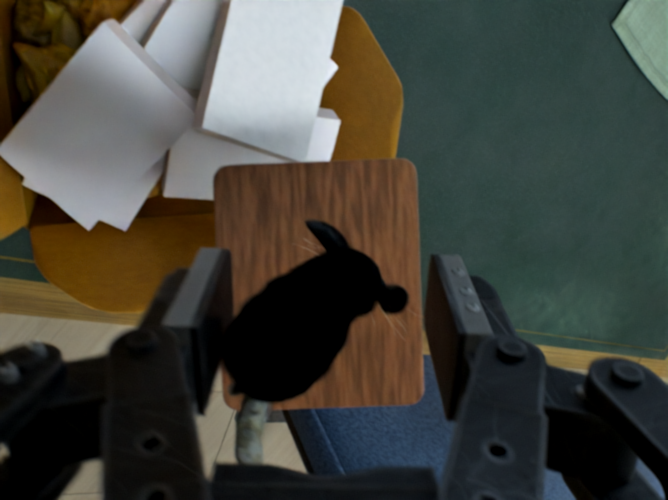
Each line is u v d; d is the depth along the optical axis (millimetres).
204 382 116
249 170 205
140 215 286
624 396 93
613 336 627
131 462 71
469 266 486
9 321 1110
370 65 257
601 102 469
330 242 127
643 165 525
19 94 257
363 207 205
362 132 270
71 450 98
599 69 452
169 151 245
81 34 253
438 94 400
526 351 100
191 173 254
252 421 143
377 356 207
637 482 101
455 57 393
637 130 501
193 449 73
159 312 119
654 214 564
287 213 206
